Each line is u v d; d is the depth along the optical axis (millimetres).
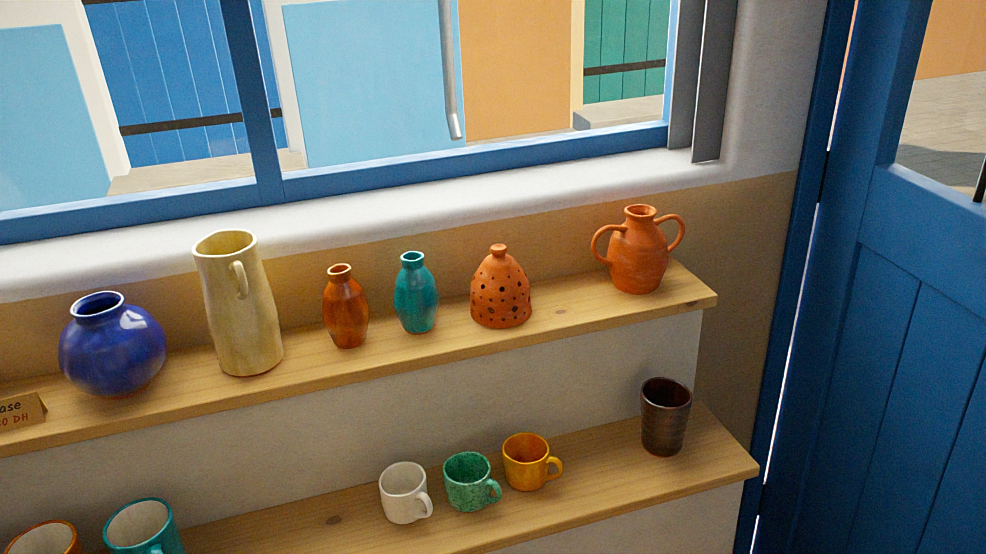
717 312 1369
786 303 1411
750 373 1474
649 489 1083
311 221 1093
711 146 1232
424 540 1016
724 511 1156
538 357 1107
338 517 1059
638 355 1167
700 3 1194
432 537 1020
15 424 924
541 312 1121
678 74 1241
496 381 1103
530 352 1098
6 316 979
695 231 1266
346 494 1099
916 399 1178
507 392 1120
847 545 1420
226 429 998
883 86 1131
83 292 995
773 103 1194
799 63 1174
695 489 1093
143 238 1064
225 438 1004
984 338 1033
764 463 1618
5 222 1047
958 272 1047
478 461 1083
